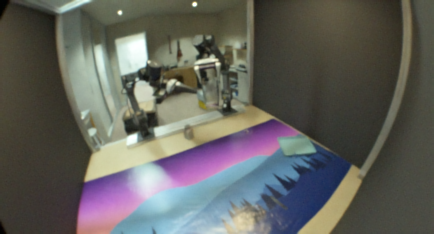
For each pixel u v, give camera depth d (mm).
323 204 483
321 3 531
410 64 227
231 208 524
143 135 907
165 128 1017
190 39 4046
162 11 2945
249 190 598
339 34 531
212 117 1143
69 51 1223
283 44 876
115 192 542
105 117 2316
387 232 62
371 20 349
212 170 710
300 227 418
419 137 91
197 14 3768
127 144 844
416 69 153
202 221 473
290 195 554
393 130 324
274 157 774
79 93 1593
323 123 788
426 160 53
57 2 490
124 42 4711
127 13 2299
